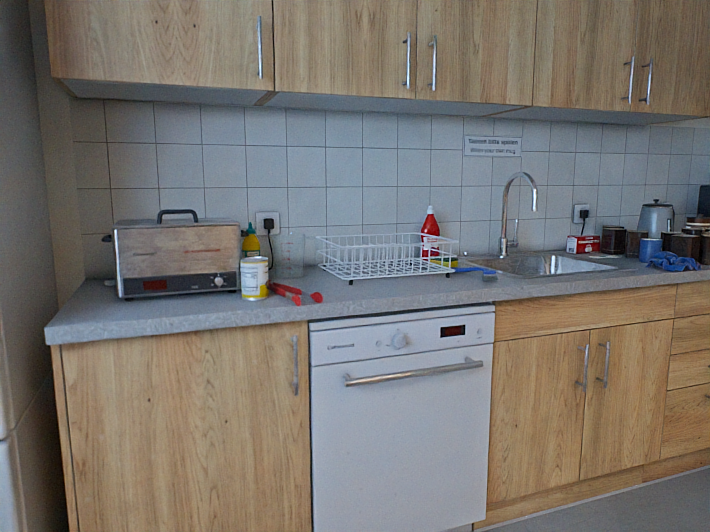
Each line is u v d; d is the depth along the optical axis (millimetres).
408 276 1741
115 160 1681
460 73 1713
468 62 1717
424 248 2044
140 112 1686
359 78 1595
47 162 1622
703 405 2027
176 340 1278
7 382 1132
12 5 1343
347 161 1959
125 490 1290
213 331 1307
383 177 2021
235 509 1401
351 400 1462
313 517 1493
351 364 1444
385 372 1487
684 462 2141
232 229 1446
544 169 2284
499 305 1607
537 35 1795
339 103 1756
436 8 1649
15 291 1218
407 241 2100
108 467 1267
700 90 2103
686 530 1808
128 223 1426
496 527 1826
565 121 2284
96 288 1559
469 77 1727
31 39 1523
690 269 1825
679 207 2611
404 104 1783
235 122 1795
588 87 1905
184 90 1498
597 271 1804
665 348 1901
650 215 2199
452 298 1495
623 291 1783
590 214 2415
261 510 1429
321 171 1929
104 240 1394
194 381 1309
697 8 2031
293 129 1869
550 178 2303
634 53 1958
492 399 1654
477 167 2163
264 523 1438
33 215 1423
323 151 1920
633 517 1878
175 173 1752
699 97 2107
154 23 1375
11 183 1239
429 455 1586
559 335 1712
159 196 1745
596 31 1879
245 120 1805
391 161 2022
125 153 1689
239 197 1838
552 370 1724
